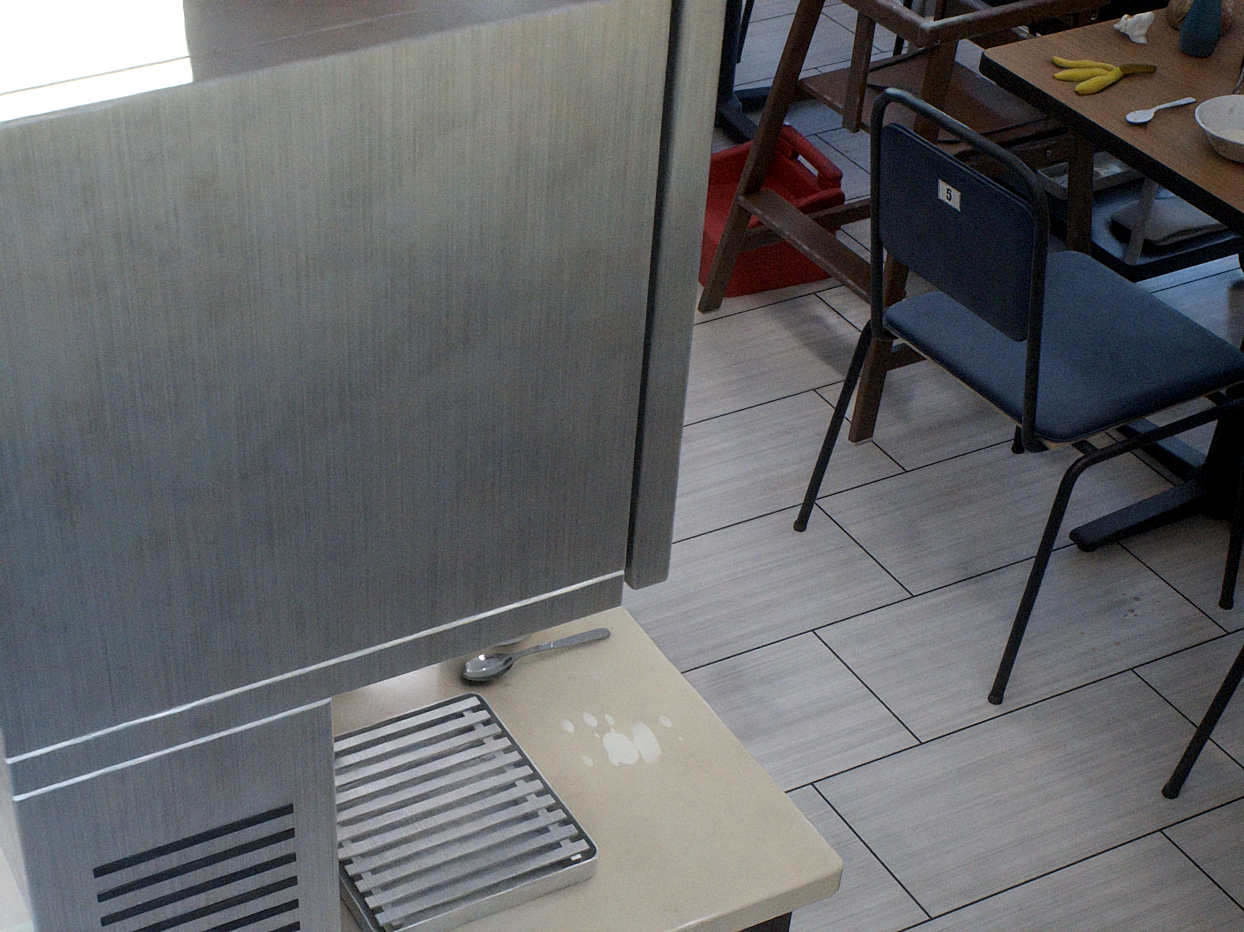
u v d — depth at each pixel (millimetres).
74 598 1083
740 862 1549
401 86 982
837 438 3627
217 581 1118
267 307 1025
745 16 4771
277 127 966
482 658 1727
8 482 1021
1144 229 3702
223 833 1239
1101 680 3115
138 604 1104
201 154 957
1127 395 2913
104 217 955
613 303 1122
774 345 3870
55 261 958
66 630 1093
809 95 3684
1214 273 4055
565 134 1040
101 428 1025
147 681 1140
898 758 2988
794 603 3269
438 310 1073
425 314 1070
